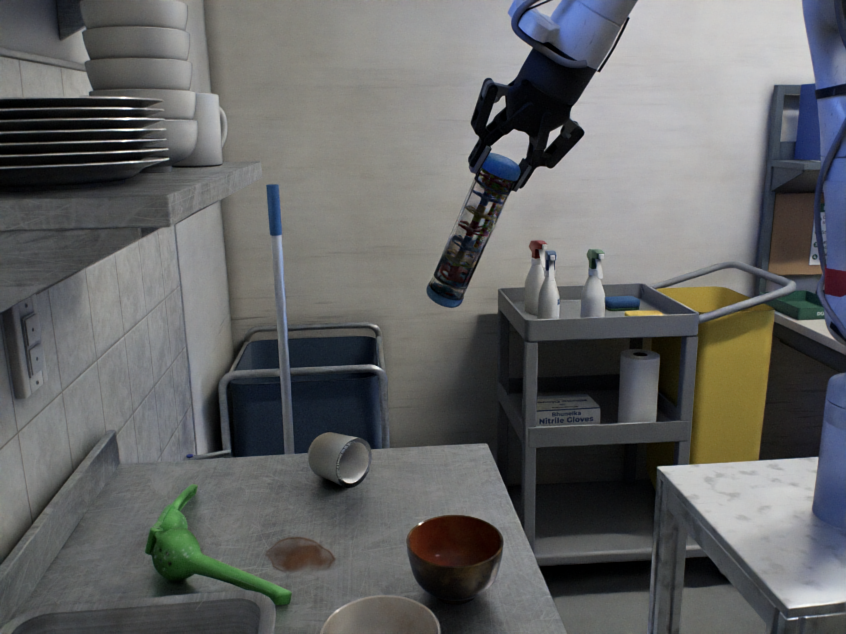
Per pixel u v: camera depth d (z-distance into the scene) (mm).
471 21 2358
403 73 2376
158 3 813
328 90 2367
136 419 1424
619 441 2207
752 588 962
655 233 2581
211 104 997
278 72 2341
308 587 898
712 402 2254
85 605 762
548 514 2498
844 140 934
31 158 608
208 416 2107
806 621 886
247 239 2456
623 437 2205
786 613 882
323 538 1002
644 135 2496
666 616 1267
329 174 2429
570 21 806
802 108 2440
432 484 1144
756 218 2602
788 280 2204
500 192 908
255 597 772
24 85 985
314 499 1105
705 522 1080
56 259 645
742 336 2210
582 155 2492
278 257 1681
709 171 2546
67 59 1162
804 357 2748
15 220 580
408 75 2379
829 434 1043
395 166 2443
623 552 2289
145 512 1079
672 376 2374
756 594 952
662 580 1249
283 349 1734
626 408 2258
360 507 1080
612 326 2117
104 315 1268
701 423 2269
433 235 2510
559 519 2467
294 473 1189
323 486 1144
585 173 2508
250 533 1018
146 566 947
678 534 1231
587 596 2338
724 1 2415
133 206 586
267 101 2358
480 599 870
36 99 596
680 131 2504
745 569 974
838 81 939
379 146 2423
